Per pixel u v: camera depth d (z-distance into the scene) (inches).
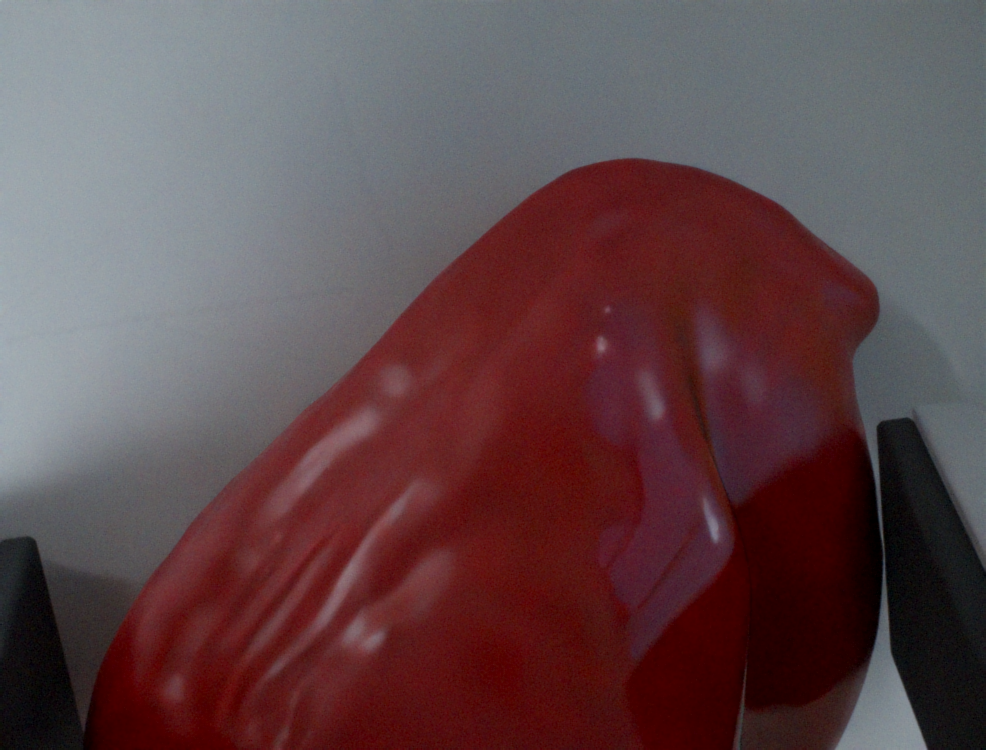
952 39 4.87
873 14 4.81
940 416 4.69
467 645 4.21
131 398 4.84
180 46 4.57
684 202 4.61
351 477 4.36
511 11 4.66
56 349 4.76
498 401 4.31
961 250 5.06
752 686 4.58
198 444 4.91
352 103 4.68
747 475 4.53
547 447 4.29
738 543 4.38
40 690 4.63
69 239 4.68
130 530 4.95
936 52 4.87
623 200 4.54
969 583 4.14
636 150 4.83
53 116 4.57
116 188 4.65
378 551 4.25
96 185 4.64
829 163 4.92
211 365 4.84
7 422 4.81
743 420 4.52
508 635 4.21
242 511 4.41
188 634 4.37
